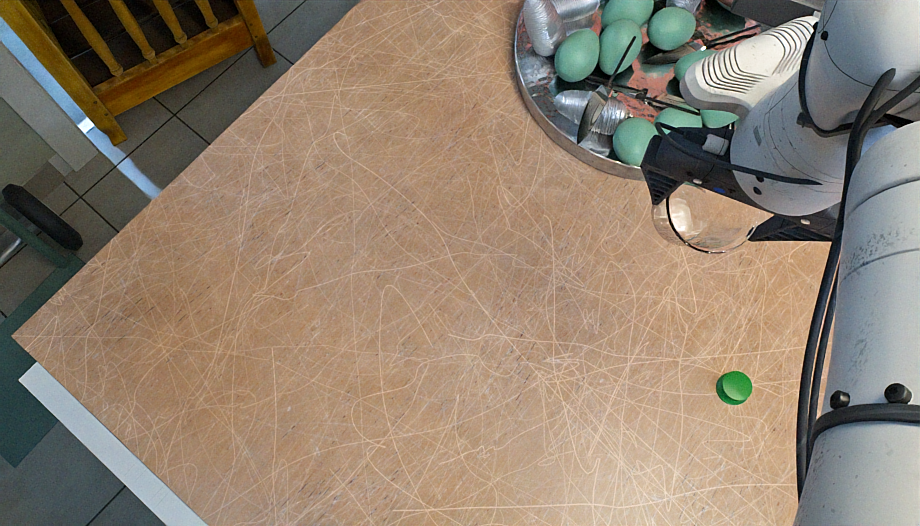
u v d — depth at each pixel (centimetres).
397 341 94.4
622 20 104.9
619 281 96.9
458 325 95.1
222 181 103.5
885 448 19.7
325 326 95.3
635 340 93.9
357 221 100.8
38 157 175.7
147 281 98.1
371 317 95.7
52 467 159.3
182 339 95.1
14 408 163.5
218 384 92.8
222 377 93.1
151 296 97.3
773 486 87.0
